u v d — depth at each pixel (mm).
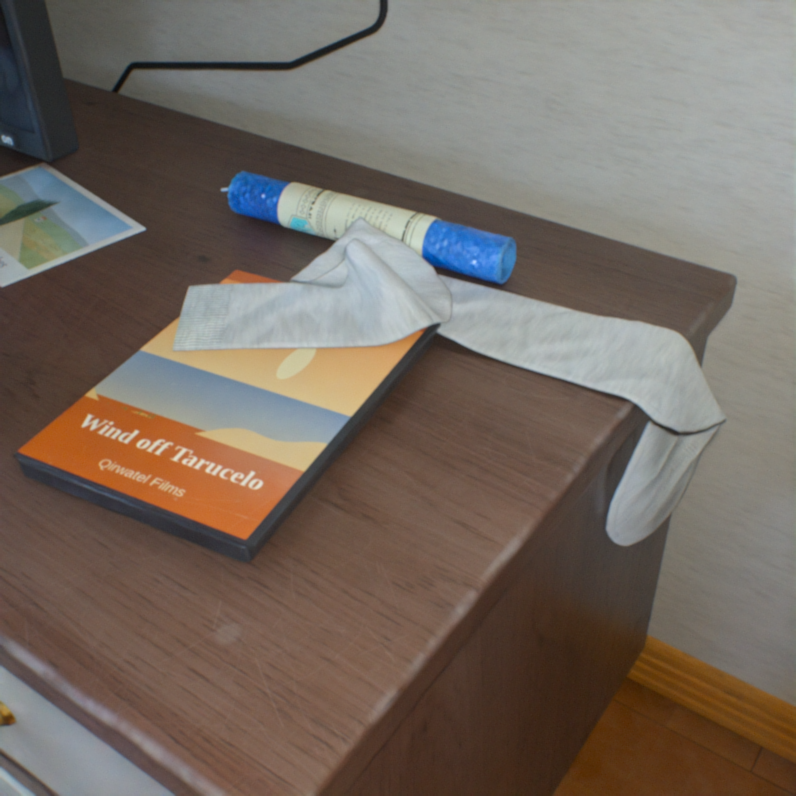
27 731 516
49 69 600
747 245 676
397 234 625
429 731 471
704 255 699
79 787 514
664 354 551
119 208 710
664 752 916
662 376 543
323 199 650
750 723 913
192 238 673
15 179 748
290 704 385
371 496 474
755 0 590
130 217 699
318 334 550
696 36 622
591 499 563
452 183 797
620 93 672
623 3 638
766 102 618
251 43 844
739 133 638
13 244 671
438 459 493
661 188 691
